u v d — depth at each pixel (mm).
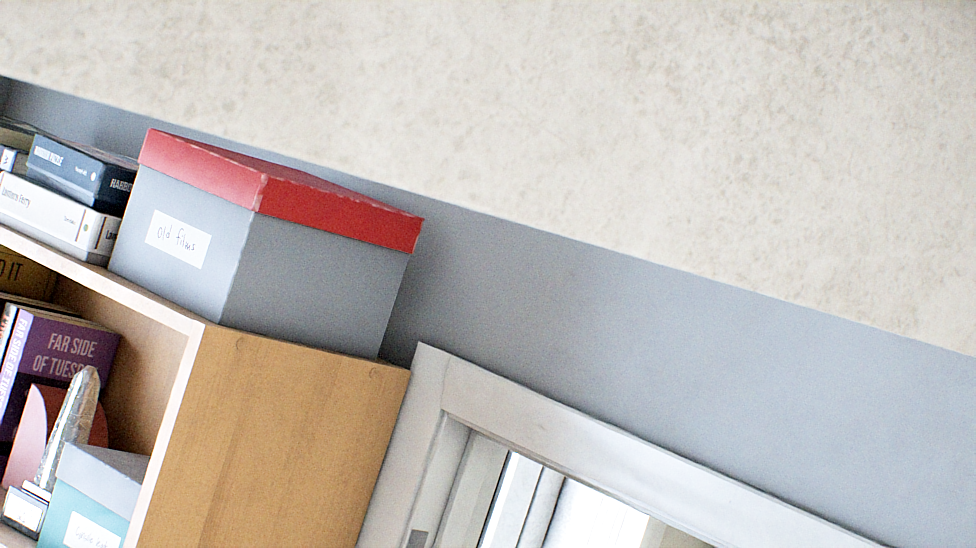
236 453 2616
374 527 2747
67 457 2726
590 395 2585
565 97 1148
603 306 2593
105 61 987
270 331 2634
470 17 1100
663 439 2509
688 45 1189
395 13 1073
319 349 2661
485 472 2764
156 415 3021
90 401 2811
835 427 2366
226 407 2592
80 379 2807
